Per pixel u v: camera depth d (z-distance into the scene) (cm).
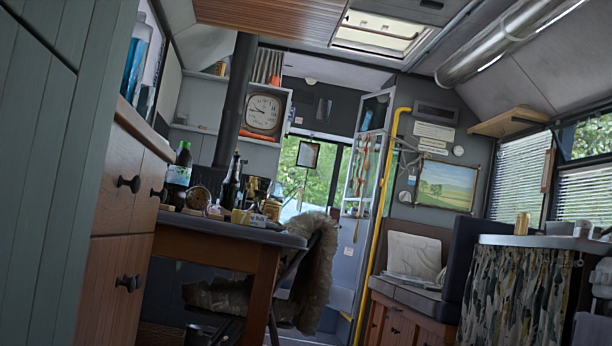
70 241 83.8
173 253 195.3
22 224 63.7
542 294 241.1
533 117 440.2
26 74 57.2
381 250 527.4
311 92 640.6
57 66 65.4
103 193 110.3
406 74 545.0
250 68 453.8
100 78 83.6
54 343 83.6
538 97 436.7
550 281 235.9
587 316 205.9
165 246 195.3
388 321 468.2
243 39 452.1
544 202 427.6
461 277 331.0
